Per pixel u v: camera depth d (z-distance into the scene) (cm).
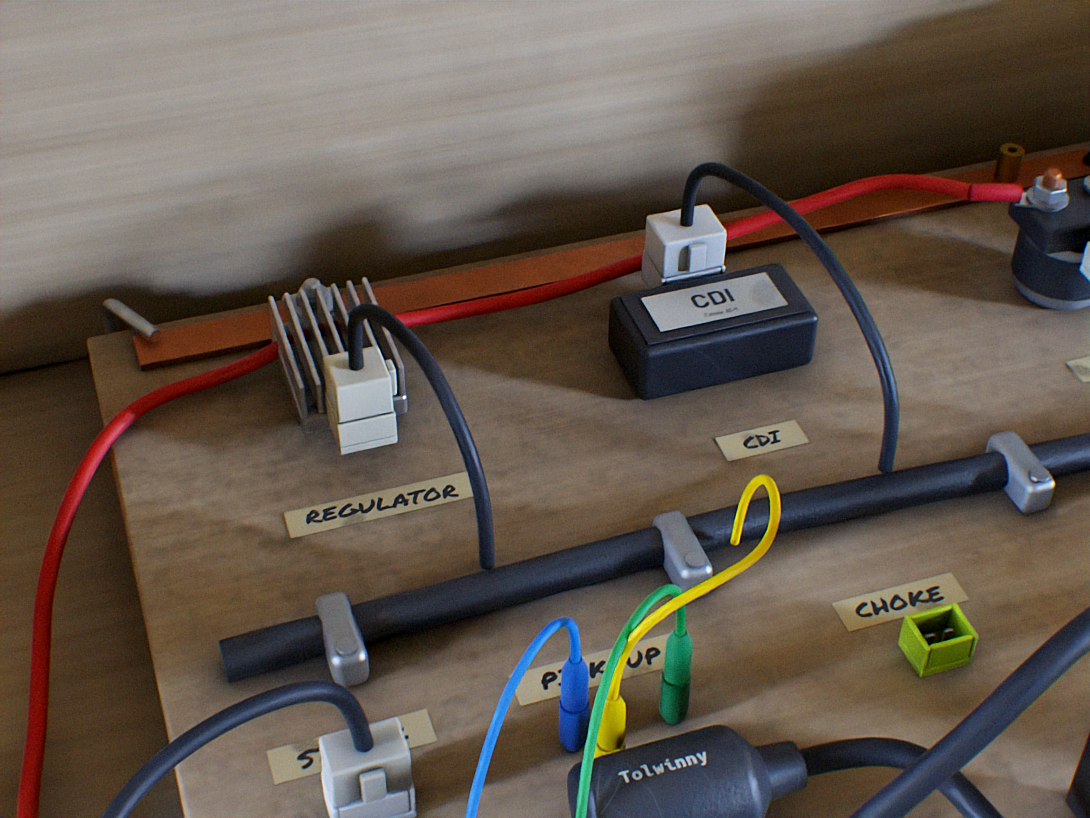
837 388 54.7
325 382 53.0
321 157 57.8
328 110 56.7
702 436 52.9
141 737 47.8
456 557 49.0
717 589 48.1
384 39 55.6
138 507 50.4
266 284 60.5
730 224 57.3
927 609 47.6
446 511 50.4
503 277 58.4
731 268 59.4
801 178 65.5
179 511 50.3
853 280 58.9
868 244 60.5
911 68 63.7
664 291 54.7
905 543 49.5
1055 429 53.3
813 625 47.2
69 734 47.9
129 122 54.6
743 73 61.3
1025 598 48.0
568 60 58.5
